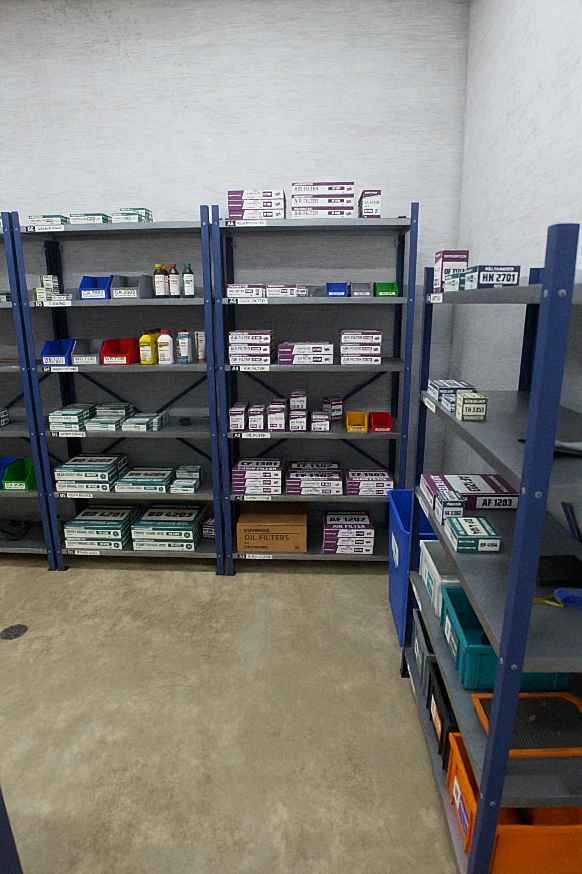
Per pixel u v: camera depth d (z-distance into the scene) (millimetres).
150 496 2808
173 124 2689
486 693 1341
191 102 2657
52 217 2465
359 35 2540
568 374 1535
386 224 2394
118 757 1711
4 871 902
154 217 2817
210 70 2613
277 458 2972
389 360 2777
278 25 2544
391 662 2183
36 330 3010
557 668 958
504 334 2073
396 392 2993
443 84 2581
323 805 1541
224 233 2674
